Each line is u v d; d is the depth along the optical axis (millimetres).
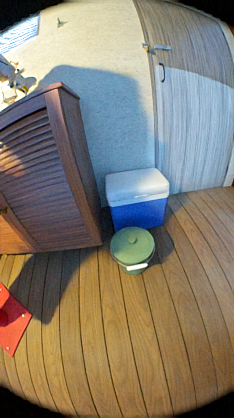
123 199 721
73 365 281
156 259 733
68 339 403
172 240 817
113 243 600
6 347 234
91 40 303
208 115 709
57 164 444
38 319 468
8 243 678
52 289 627
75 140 471
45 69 390
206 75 478
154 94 617
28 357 248
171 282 611
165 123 758
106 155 867
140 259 525
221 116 703
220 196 1088
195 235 815
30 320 453
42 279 675
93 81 528
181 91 598
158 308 516
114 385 194
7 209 504
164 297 555
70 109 409
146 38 308
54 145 395
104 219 1039
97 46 348
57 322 473
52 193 512
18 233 621
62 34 206
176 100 646
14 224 575
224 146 888
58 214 583
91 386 179
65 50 324
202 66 427
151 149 878
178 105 670
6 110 249
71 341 396
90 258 786
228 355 180
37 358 264
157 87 586
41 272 713
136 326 459
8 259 783
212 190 1173
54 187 496
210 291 515
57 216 595
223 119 719
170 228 894
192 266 655
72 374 231
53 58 347
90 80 520
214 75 460
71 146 413
